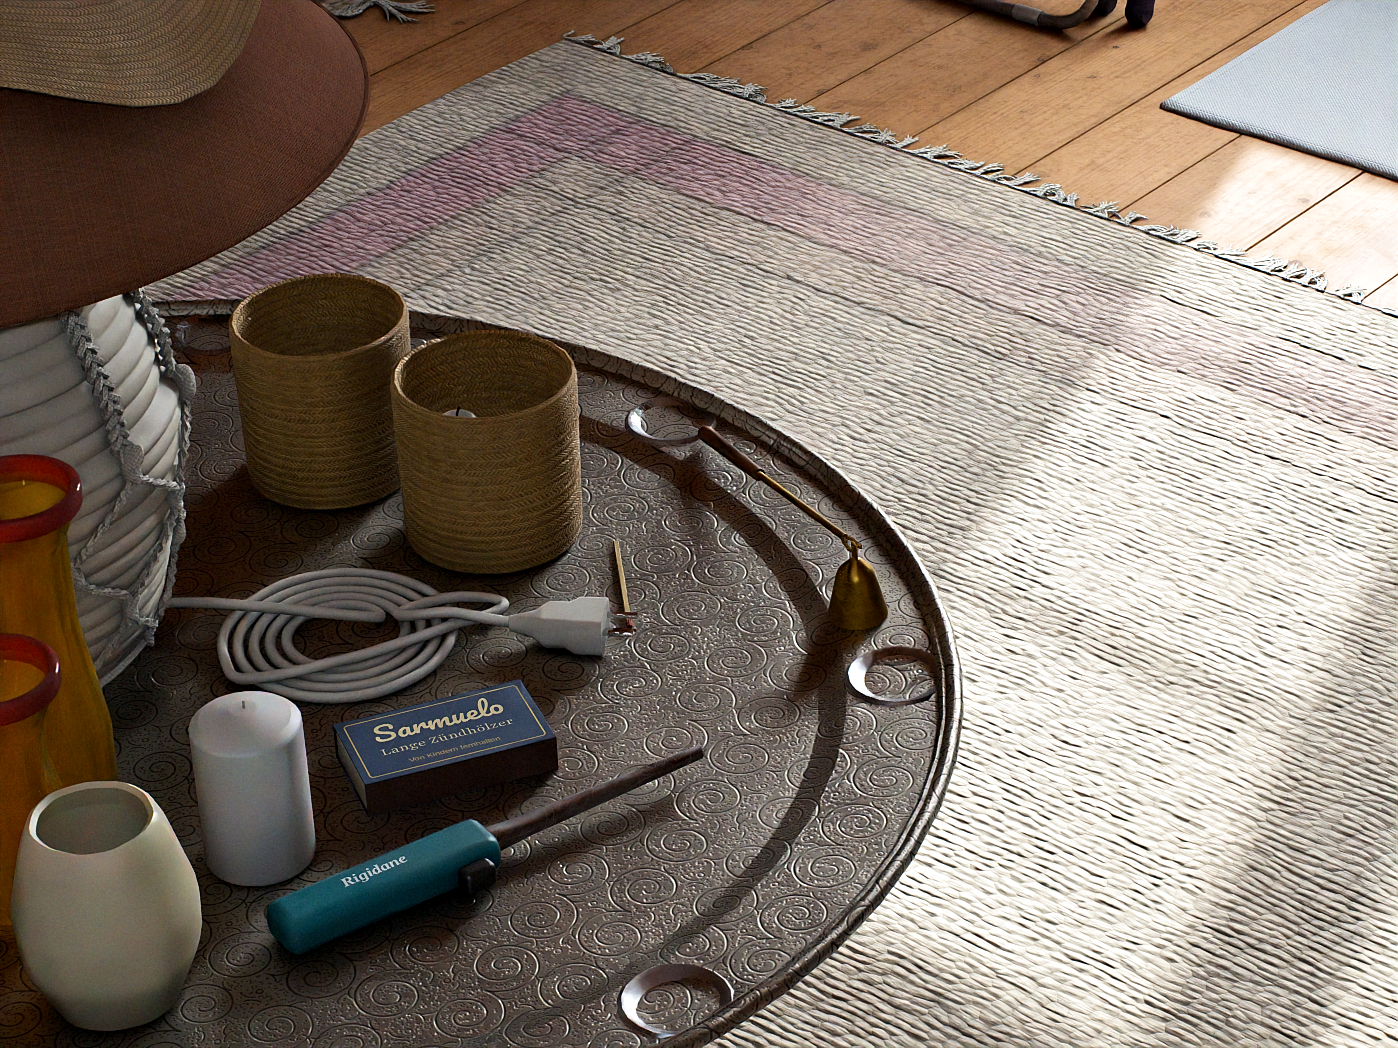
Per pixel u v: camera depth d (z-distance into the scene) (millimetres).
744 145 3837
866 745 1981
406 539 2191
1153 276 3556
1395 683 2941
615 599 2126
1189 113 3874
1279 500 3189
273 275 3617
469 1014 1804
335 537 2195
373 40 4117
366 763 1954
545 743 1969
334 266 3630
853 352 3443
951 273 3574
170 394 2006
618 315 3522
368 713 2033
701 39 4090
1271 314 3482
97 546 1953
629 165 3805
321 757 1998
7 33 1715
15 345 1898
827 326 3489
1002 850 2767
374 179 3796
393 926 1867
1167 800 2815
